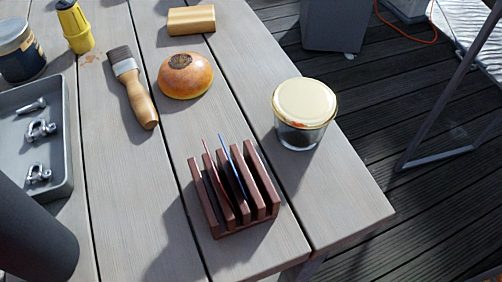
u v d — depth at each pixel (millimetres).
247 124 464
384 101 1651
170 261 347
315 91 407
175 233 367
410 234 1214
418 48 1927
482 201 1288
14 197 241
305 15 1767
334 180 408
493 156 1430
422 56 1878
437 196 1310
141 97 463
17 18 494
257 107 481
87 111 480
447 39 2002
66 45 586
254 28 600
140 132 455
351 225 371
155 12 643
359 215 378
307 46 1844
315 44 1828
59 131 453
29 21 648
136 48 570
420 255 1191
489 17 751
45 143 440
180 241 361
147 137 449
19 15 666
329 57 1849
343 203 388
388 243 1196
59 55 568
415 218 1254
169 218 378
